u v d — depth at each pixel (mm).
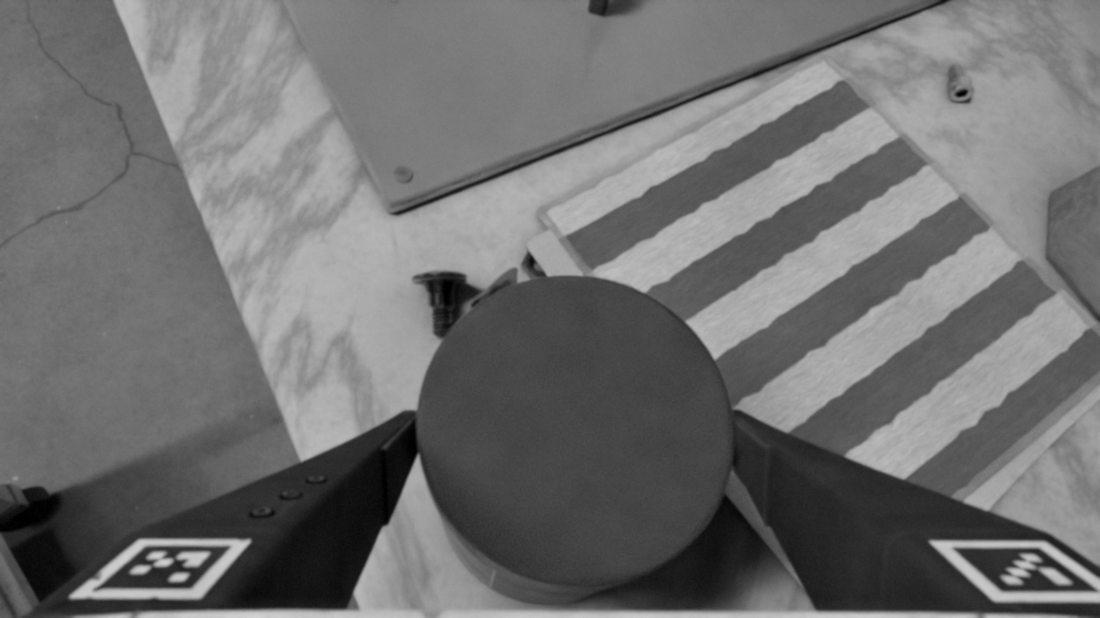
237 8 345
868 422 287
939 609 88
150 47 332
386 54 332
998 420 291
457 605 251
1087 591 85
